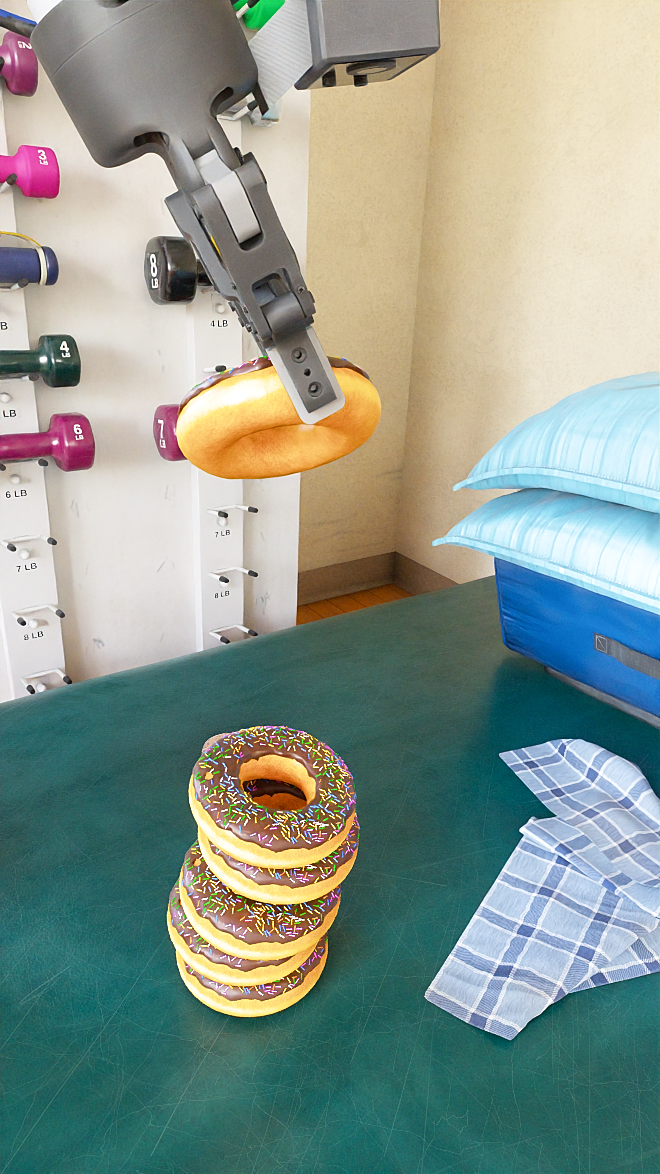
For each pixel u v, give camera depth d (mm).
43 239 972
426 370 2156
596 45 1553
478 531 853
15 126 912
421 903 595
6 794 690
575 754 753
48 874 605
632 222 1563
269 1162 423
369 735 797
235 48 281
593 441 746
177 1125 437
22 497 1047
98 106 277
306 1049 483
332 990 521
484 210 1874
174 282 998
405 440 2292
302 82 323
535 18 1656
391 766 751
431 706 853
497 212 1842
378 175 1932
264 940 449
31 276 923
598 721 842
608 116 1561
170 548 1233
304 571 2254
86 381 1065
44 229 969
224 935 451
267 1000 486
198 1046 481
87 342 1047
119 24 261
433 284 2067
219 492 1218
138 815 674
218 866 459
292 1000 495
